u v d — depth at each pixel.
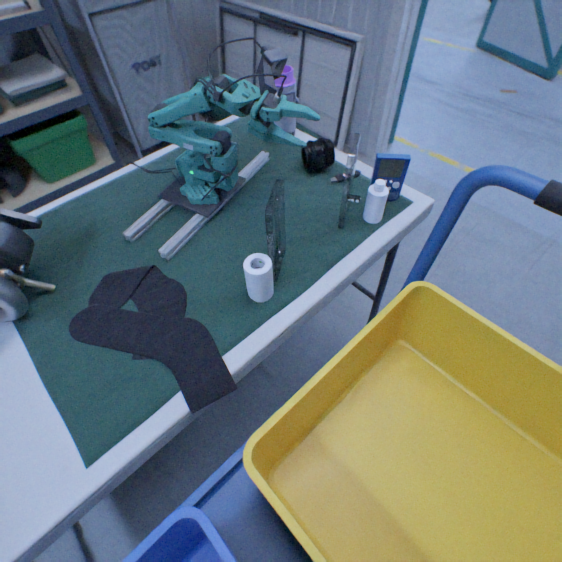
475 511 0.426
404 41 1.616
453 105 2.417
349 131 2.101
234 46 2.375
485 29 2.872
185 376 0.508
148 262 0.652
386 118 1.900
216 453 1.125
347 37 1.722
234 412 1.202
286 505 0.437
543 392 0.419
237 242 0.673
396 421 0.494
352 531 0.419
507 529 0.415
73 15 1.688
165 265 0.645
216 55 2.587
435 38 3.165
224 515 0.437
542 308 1.398
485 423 0.487
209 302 0.590
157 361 0.527
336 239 0.665
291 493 0.446
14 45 1.816
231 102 0.535
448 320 0.473
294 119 0.837
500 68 2.728
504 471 0.451
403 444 0.475
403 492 0.441
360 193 0.744
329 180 0.777
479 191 1.851
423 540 0.411
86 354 0.539
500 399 0.478
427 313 0.496
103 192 0.788
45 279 0.637
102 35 1.644
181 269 0.637
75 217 0.740
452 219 0.471
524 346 0.409
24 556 0.404
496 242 1.625
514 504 0.429
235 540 0.421
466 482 0.445
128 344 0.544
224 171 0.657
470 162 2.010
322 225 0.691
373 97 1.850
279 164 0.823
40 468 0.445
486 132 2.192
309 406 0.428
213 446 1.138
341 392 0.513
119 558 0.973
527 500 0.431
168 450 1.137
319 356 1.316
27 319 0.584
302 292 0.593
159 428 0.468
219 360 0.521
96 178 1.926
